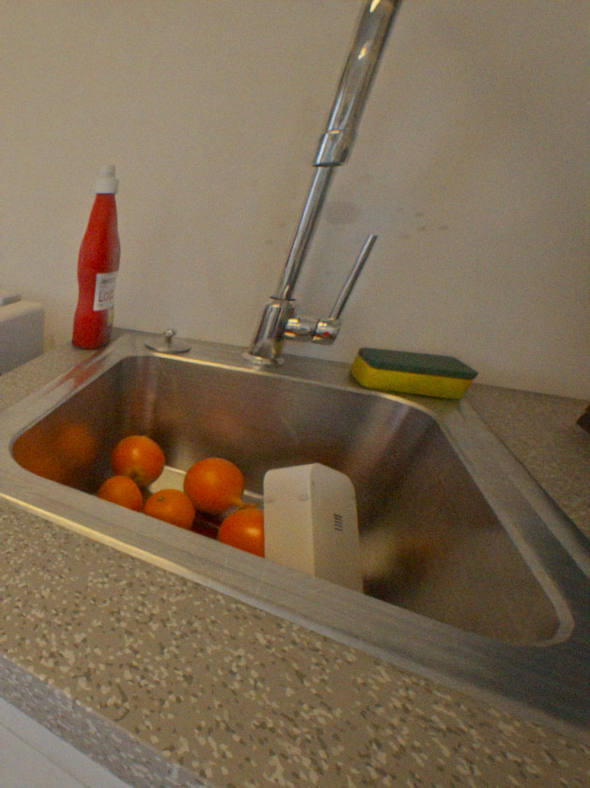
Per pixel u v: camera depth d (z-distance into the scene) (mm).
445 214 441
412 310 489
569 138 379
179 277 608
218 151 519
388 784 138
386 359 448
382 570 382
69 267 692
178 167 548
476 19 377
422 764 143
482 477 302
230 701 161
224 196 536
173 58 502
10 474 293
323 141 279
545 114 380
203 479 487
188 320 628
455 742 149
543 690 164
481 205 425
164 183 565
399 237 467
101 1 514
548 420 397
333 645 183
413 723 155
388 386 447
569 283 417
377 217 469
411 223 457
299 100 461
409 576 336
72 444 461
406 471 412
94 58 544
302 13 431
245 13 453
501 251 431
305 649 181
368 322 515
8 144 654
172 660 175
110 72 542
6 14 575
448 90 403
